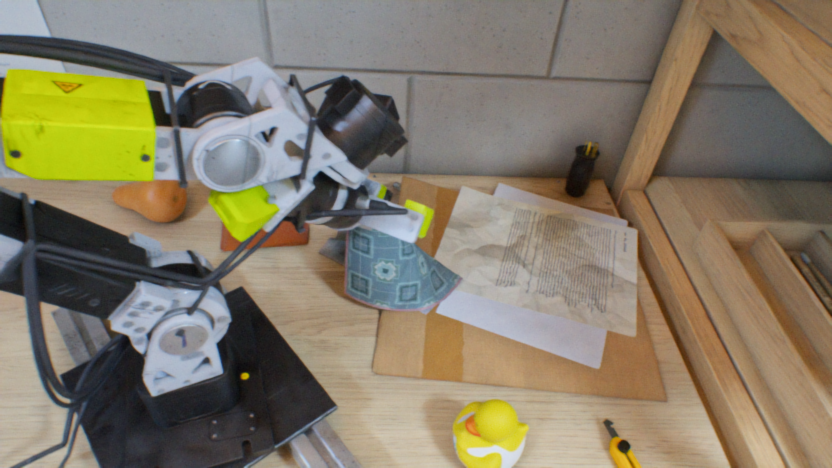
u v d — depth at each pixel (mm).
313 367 645
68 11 729
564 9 748
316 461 524
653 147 860
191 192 859
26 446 558
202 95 373
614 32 772
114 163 337
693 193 916
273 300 714
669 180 939
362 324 694
